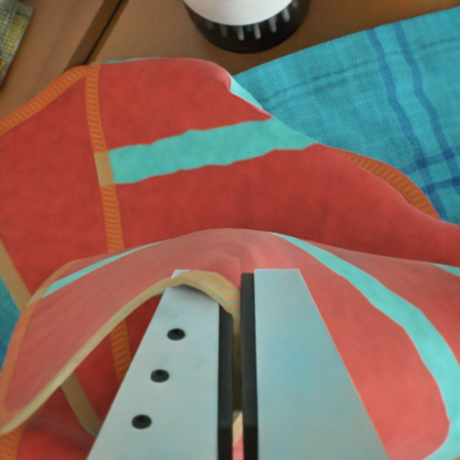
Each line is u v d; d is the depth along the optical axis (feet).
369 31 1.063
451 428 0.733
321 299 0.679
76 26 1.115
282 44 1.090
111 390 0.945
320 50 1.059
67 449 0.854
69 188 1.051
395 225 0.962
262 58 1.090
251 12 0.983
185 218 1.021
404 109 1.050
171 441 0.472
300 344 0.526
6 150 1.082
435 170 1.033
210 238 0.646
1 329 1.007
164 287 0.566
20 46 1.117
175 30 1.104
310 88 1.056
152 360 0.517
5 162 1.074
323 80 1.057
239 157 0.988
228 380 0.515
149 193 1.032
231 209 1.005
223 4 0.962
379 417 0.674
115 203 1.037
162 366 0.513
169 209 1.025
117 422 0.482
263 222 0.994
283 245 0.702
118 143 1.039
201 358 0.518
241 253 0.610
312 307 0.550
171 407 0.490
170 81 1.012
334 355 0.519
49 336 0.702
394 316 0.719
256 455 0.502
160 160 1.025
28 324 0.752
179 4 1.109
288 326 0.537
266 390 0.499
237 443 0.612
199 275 0.564
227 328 0.543
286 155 0.972
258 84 1.058
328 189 0.970
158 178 1.029
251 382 0.513
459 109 1.045
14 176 1.065
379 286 0.737
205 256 0.596
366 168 1.032
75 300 0.721
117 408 0.489
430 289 0.773
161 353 0.521
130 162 1.037
